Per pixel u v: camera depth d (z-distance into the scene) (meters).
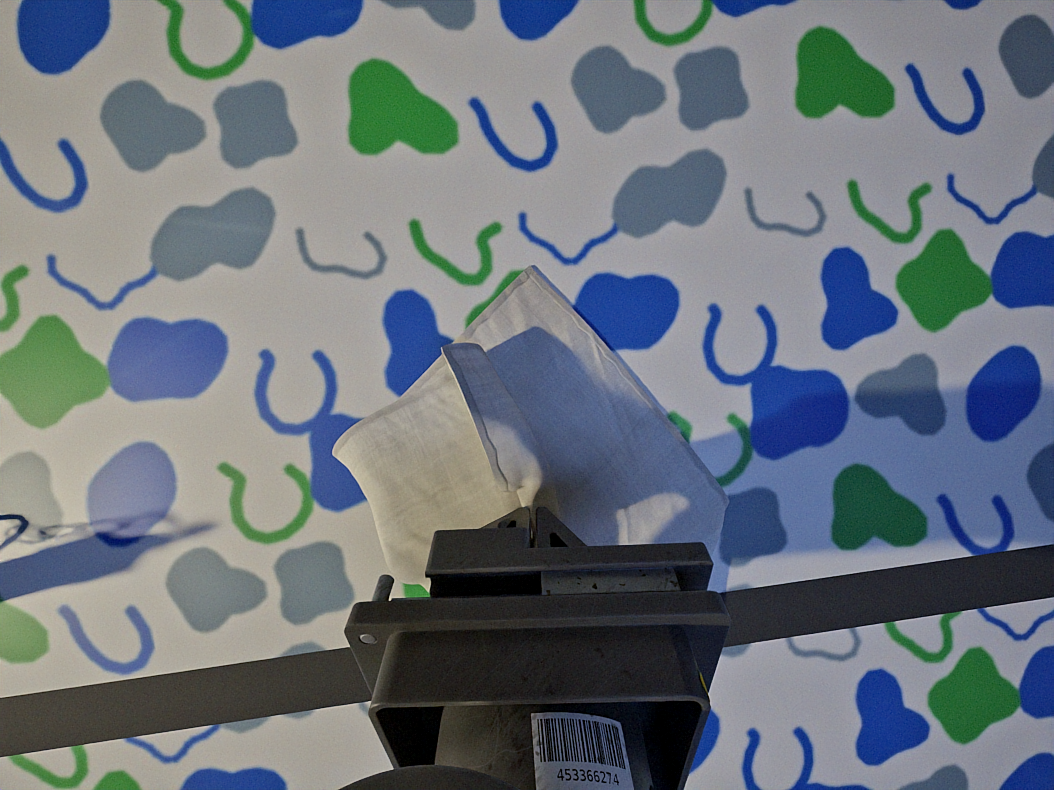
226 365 0.227
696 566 0.131
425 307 0.231
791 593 0.246
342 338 0.229
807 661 0.248
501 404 0.204
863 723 0.251
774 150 0.238
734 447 0.242
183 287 0.224
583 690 0.105
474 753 0.101
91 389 0.224
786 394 0.242
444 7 0.227
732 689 0.246
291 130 0.225
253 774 0.234
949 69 0.241
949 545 0.250
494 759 0.098
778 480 0.244
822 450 0.244
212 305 0.225
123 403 0.225
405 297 0.230
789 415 0.243
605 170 0.233
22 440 0.223
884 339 0.244
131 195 0.222
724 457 0.242
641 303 0.237
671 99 0.234
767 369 0.241
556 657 0.112
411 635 0.119
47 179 0.219
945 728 0.253
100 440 0.225
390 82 0.226
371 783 0.052
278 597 0.232
